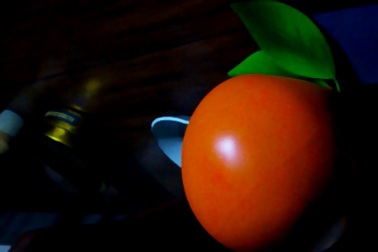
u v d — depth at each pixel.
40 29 0.659
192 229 0.517
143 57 0.608
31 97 0.784
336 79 0.468
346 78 0.477
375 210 0.601
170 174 0.759
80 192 0.936
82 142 0.740
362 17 0.428
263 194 0.420
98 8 0.585
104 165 0.751
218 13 0.514
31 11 0.643
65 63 0.686
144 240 0.499
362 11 0.424
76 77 0.696
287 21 0.453
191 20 0.536
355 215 0.448
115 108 0.706
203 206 0.441
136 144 0.744
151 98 0.655
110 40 0.614
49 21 0.640
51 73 0.716
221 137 0.429
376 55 0.446
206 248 0.522
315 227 0.432
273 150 0.420
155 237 0.503
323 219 0.431
